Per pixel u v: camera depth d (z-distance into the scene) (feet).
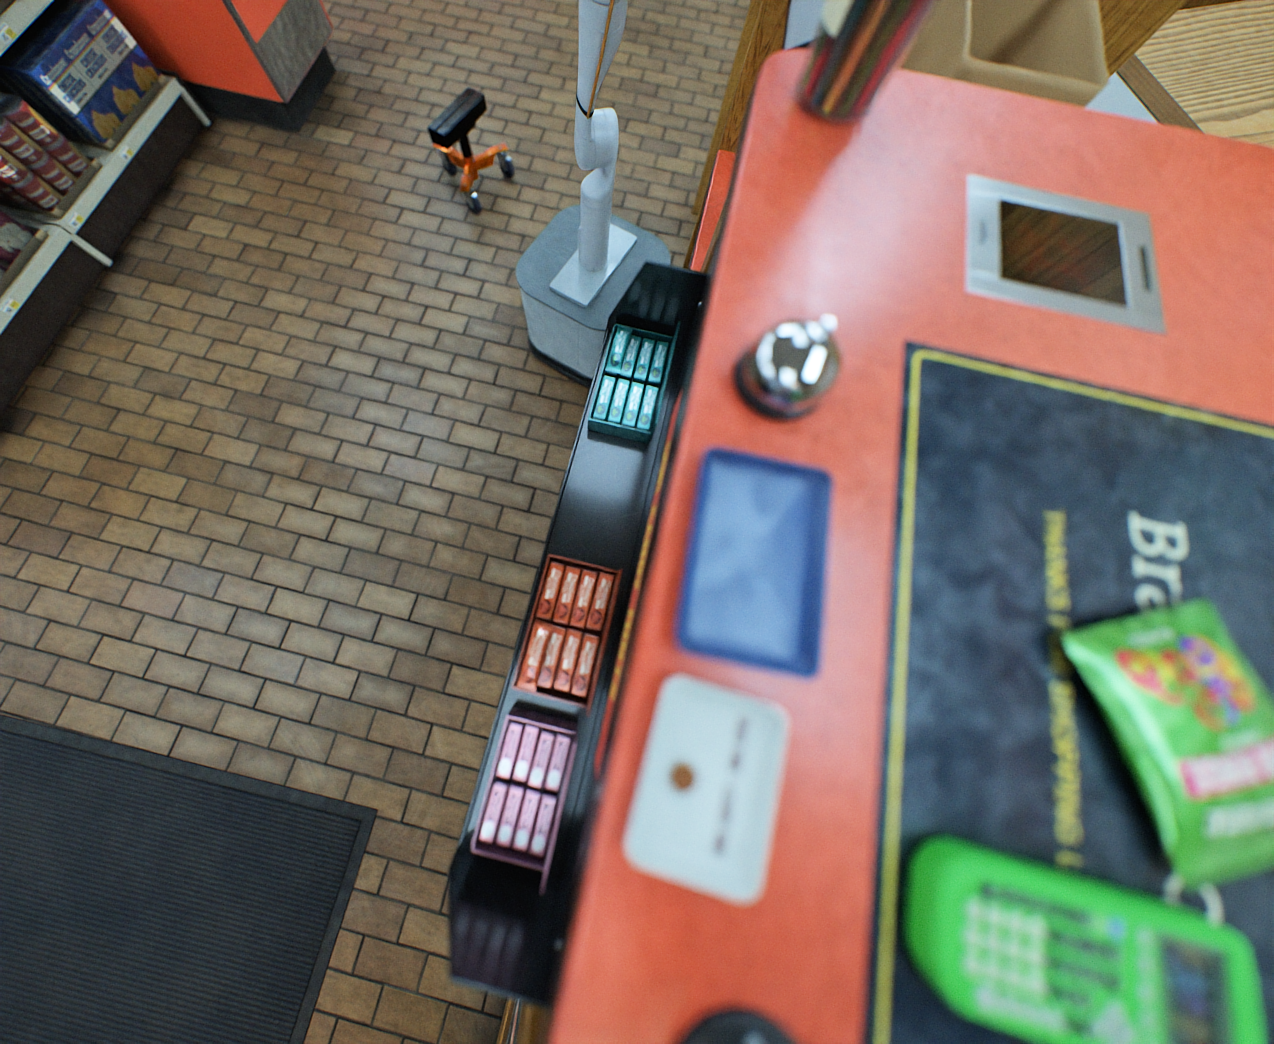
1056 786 0.733
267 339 4.349
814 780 0.728
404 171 5.007
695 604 0.790
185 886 3.095
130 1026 2.880
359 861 3.182
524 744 1.389
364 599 3.699
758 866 0.656
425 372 4.309
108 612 3.601
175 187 4.831
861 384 0.939
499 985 0.962
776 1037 0.621
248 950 3.009
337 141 5.097
